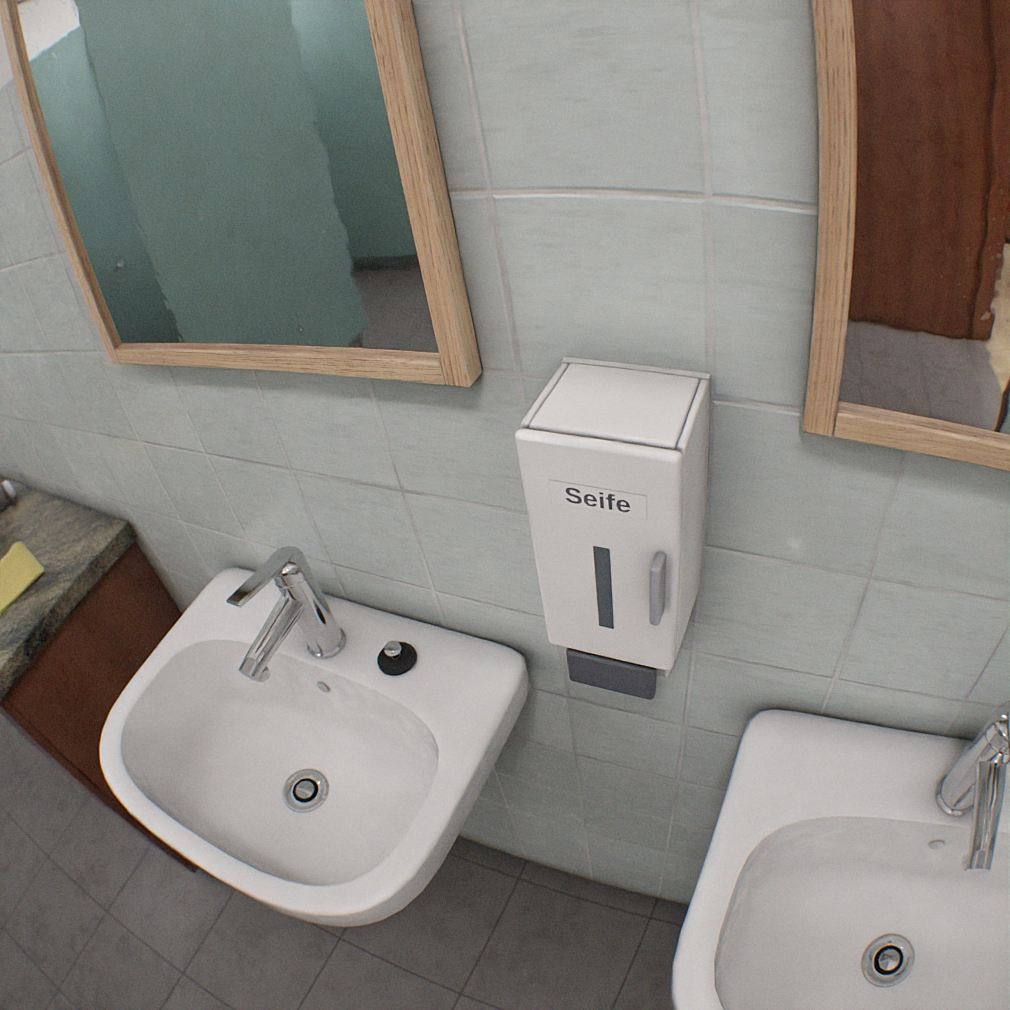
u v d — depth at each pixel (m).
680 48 0.324
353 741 0.869
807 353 0.424
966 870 0.418
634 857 1.137
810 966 0.558
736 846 0.568
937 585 0.493
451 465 0.641
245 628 0.871
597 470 0.437
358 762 0.850
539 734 0.931
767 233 0.382
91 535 1.052
